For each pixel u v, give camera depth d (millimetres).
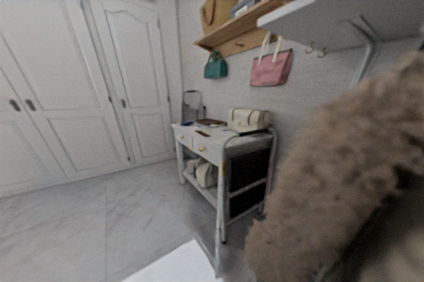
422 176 241
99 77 1222
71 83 1146
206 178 1032
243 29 768
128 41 1233
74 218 1013
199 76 1337
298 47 637
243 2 637
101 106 1313
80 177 1453
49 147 1224
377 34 396
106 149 1470
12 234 893
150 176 1547
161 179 1494
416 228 184
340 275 395
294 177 246
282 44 655
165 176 1550
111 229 933
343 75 542
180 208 1112
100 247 822
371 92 194
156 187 1363
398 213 255
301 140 228
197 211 1085
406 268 173
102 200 1188
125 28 1191
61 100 1153
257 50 799
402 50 425
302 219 235
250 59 850
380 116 178
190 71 1445
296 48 644
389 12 293
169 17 1339
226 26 737
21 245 828
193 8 1152
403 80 209
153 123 1627
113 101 1359
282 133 807
